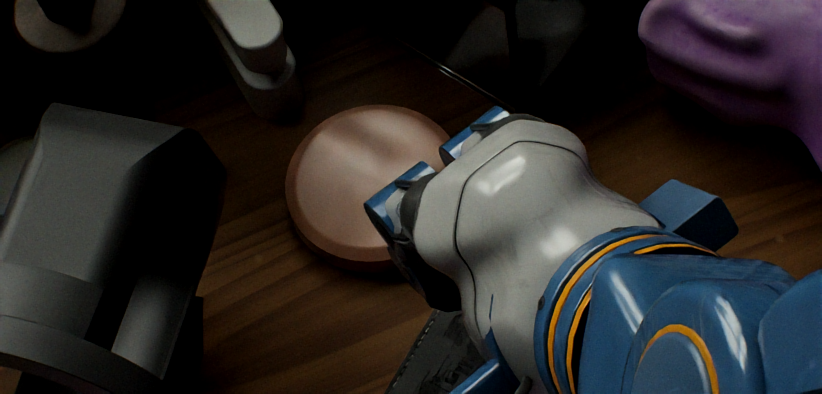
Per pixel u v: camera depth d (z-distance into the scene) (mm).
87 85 779
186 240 769
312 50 881
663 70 818
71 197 710
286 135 863
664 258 583
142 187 713
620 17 874
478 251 634
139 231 711
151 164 717
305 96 871
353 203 826
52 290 689
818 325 470
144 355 772
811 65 779
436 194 645
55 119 731
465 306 651
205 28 881
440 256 644
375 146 837
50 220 706
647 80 858
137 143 721
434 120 859
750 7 791
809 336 474
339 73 874
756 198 829
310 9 890
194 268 781
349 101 867
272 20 827
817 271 481
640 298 563
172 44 889
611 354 563
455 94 864
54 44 760
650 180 837
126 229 706
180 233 767
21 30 765
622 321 559
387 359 812
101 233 702
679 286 525
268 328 823
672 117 849
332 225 823
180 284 781
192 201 745
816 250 816
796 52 782
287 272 834
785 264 814
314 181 833
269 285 832
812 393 471
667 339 522
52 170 715
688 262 583
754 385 492
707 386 503
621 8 876
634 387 536
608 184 838
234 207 850
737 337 499
